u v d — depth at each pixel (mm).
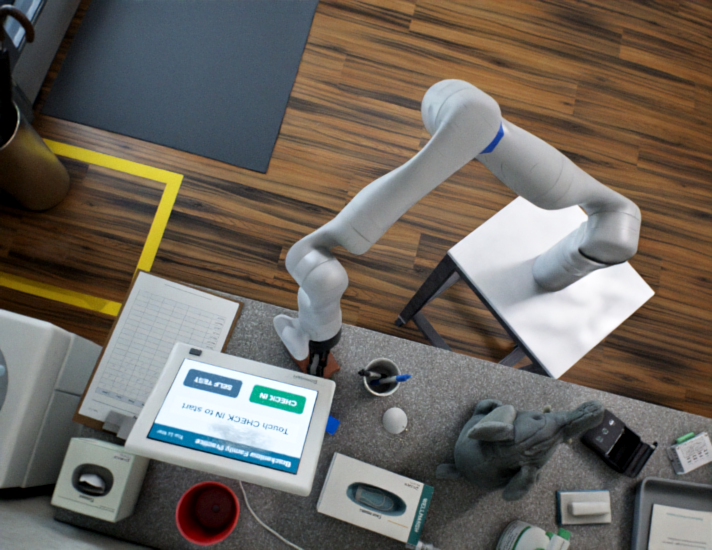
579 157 2487
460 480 1255
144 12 2446
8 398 1150
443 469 1232
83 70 2359
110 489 1086
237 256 2245
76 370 1362
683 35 2695
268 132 2373
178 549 1171
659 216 2458
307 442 1017
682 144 2552
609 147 2512
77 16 2419
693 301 2382
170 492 1195
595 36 2640
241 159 2334
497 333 2272
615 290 1441
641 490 1248
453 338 2250
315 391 1089
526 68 2565
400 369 1299
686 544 1259
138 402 1227
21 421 1152
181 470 1207
